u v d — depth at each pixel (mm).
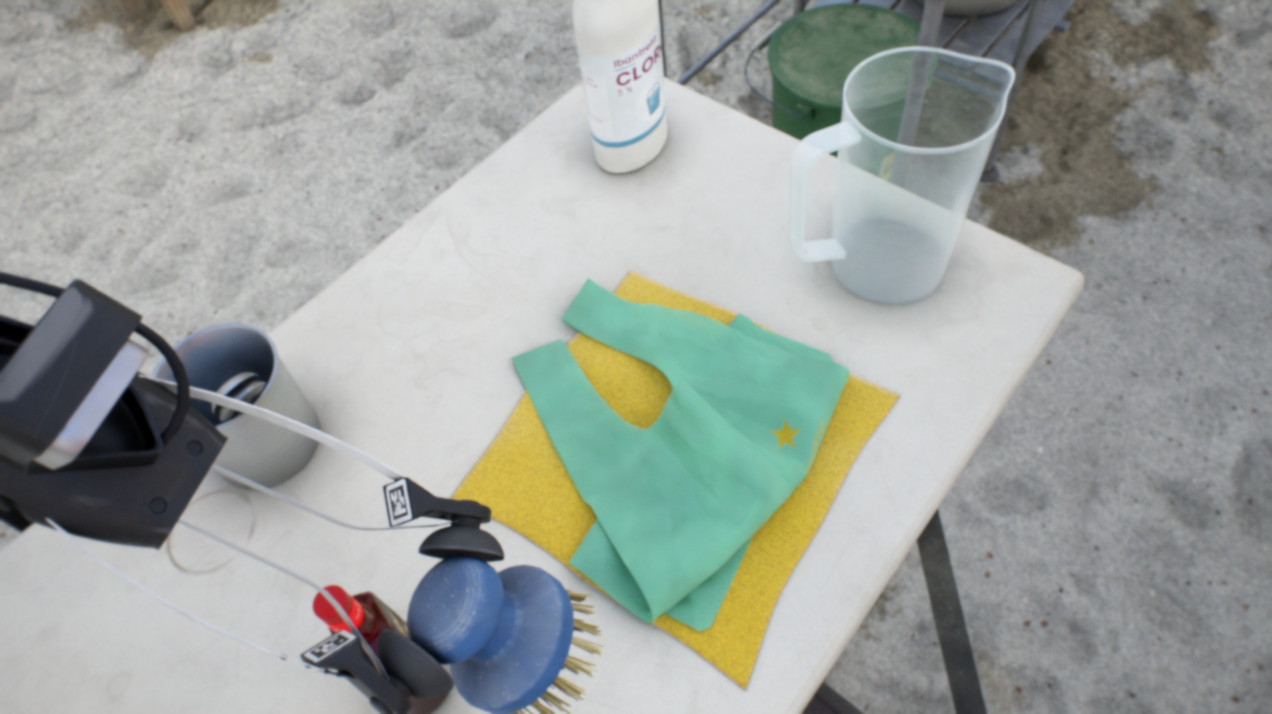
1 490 315
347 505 738
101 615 697
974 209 1860
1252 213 1796
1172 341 1630
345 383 813
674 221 903
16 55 2477
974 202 1872
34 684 669
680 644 649
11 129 2278
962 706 730
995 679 1306
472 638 373
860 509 701
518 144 991
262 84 2310
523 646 396
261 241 1966
